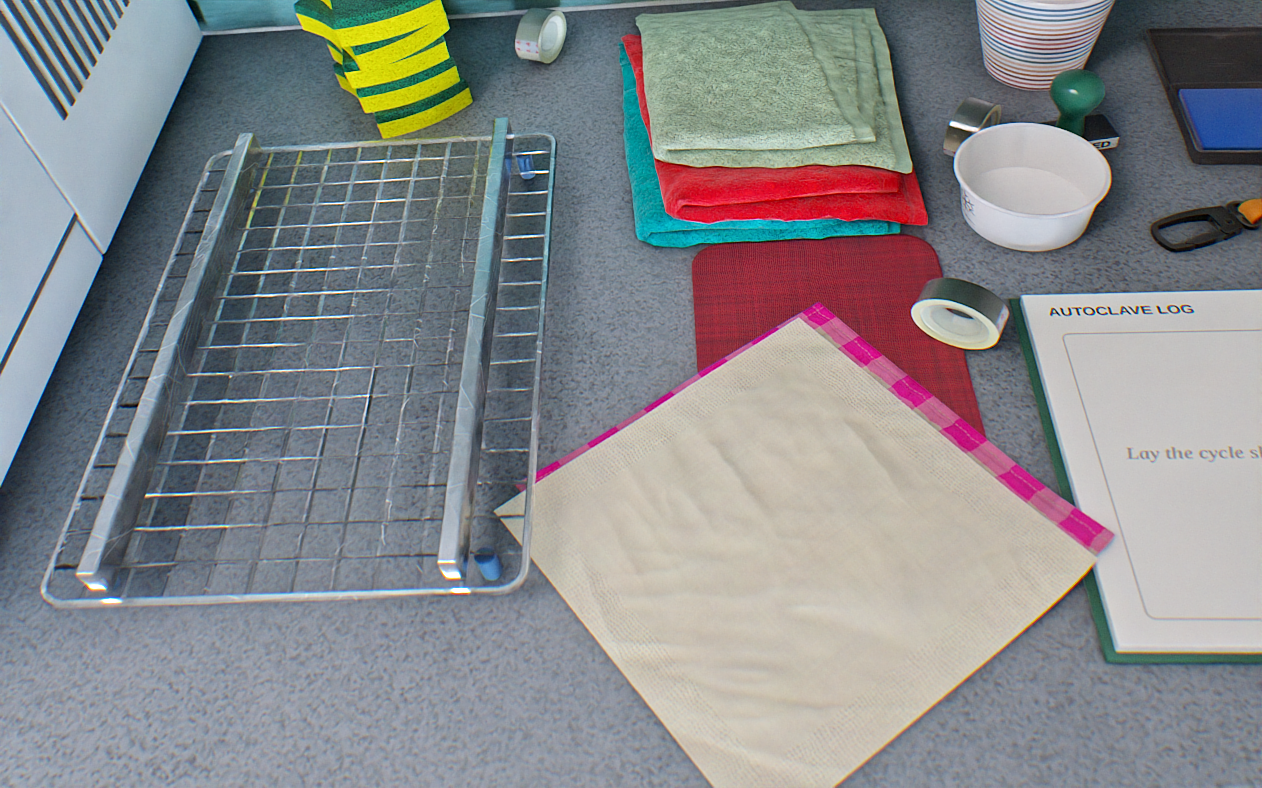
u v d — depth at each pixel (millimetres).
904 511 625
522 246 803
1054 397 662
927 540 612
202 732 576
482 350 682
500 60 962
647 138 850
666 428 679
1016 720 546
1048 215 723
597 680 577
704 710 560
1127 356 678
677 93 833
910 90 887
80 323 787
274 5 1008
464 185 854
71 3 799
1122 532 598
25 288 718
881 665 568
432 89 893
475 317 699
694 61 866
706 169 795
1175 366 670
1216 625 559
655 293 760
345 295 784
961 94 879
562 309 757
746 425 674
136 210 866
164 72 925
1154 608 568
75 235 778
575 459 670
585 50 962
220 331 770
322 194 860
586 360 725
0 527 674
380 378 729
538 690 576
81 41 807
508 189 808
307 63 984
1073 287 733
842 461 651
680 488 649
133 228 852
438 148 887
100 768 568
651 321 743
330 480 677
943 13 955
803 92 830
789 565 608
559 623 601
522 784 545
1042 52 837
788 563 609
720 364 709
